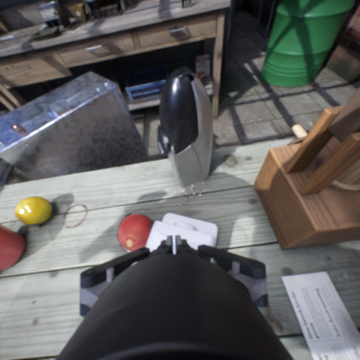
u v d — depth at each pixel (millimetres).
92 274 107
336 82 1762
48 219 422
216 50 1220
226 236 338
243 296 55
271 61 1789
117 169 485
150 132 1735
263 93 1846
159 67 1668
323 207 224
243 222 349
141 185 440
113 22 1089
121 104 685
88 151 690
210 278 55
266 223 341
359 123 150
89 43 1124
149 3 1268
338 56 1794
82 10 1171
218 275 60
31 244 390
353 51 1642
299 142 305
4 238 337
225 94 1925
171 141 285
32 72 1232
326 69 1923
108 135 717
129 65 1762
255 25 3019
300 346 240
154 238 264
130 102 1673
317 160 266
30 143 534
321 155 270
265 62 1890
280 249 312
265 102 1744
